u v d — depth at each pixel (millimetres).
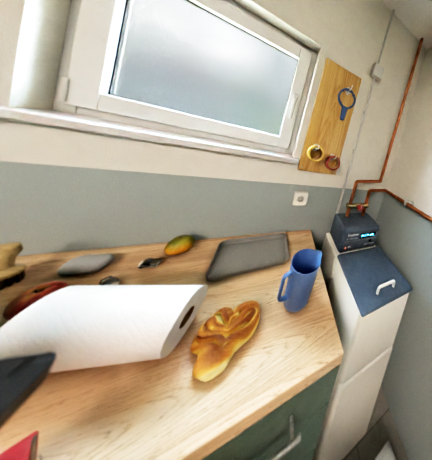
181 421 283
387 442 676
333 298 718
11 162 416
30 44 409
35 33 412
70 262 439
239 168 695
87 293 330
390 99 1100
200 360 338
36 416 254
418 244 903
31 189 438
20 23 388
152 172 556
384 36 971
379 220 1238
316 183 915
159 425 274
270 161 758
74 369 285
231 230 725
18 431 241
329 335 466
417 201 972
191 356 357
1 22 376
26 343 267
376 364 663
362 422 699
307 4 713
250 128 760
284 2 666
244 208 737
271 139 795
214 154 639
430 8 879
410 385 775
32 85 428
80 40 466
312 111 813
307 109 805
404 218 1030
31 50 413
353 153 995
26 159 426
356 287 627
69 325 290
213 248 640
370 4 879
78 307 308
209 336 370
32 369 119
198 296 404
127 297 340
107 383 298
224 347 360
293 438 343
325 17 765
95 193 499
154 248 573
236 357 374
